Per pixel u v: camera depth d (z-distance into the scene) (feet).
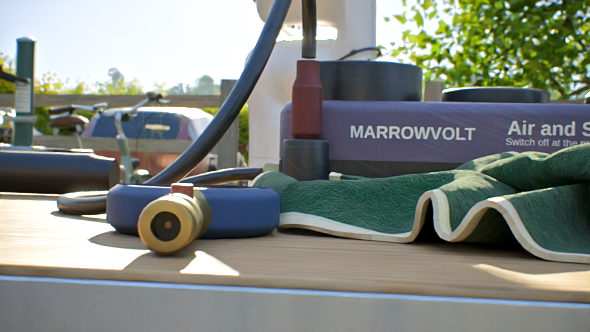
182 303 0.717
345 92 1.753
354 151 1.716
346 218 1.129
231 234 1.051
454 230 0.986
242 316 0.710
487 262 0.868
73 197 1.431
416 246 1.023
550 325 0.674
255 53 1.366
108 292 0.727
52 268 0.745
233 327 0.711
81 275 0.738
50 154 2.119
